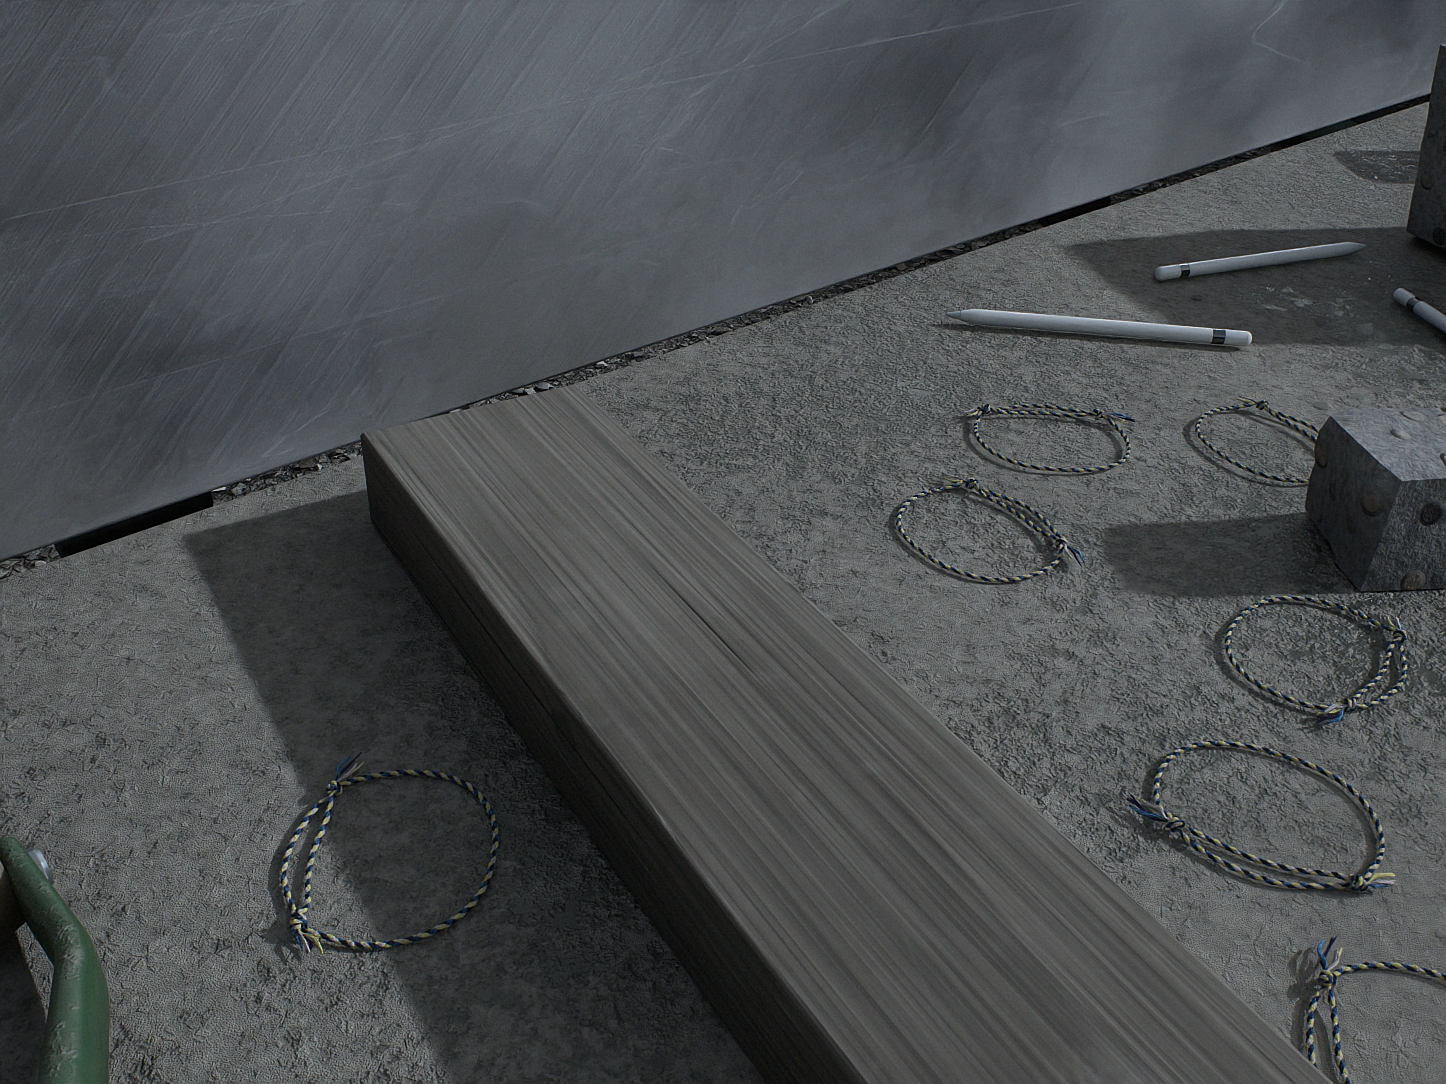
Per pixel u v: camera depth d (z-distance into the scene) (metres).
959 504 0.638
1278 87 1.092
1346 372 0.773
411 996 0.398
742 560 0.509
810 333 0.791
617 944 0.417
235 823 0.453
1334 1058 0.389
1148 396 0.738
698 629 0.473
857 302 0.831
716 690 0.446
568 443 0.578
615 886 0.436
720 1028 0.392
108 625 0.540
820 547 0.604
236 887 0.430
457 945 0.414
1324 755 0.499
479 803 0.465
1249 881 0.446
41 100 0.499
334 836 0.450
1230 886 0.444
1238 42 1.024
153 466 0.593
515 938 0.417
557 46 0.636
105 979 0.377
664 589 0.492
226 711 0.500
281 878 0.431
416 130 0.607
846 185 0.807
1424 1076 0.384
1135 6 0.919
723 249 0.764
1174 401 0.734
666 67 0.683
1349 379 0.765
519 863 0.443
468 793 0.469
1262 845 0.460
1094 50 0.910
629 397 0.717
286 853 0.439
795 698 0.444
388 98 0.592
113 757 0.477
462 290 0.661
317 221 0.595
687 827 0.394
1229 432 0.707
